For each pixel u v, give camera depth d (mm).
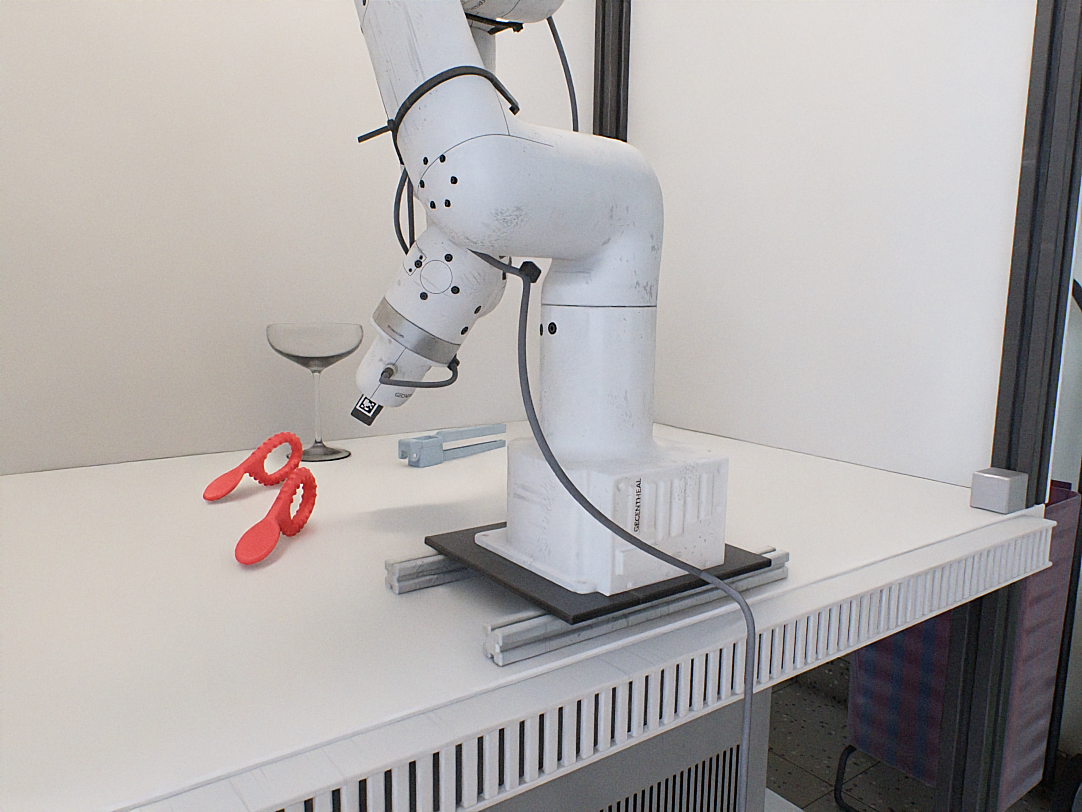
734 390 1147
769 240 1079
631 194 513
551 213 476
